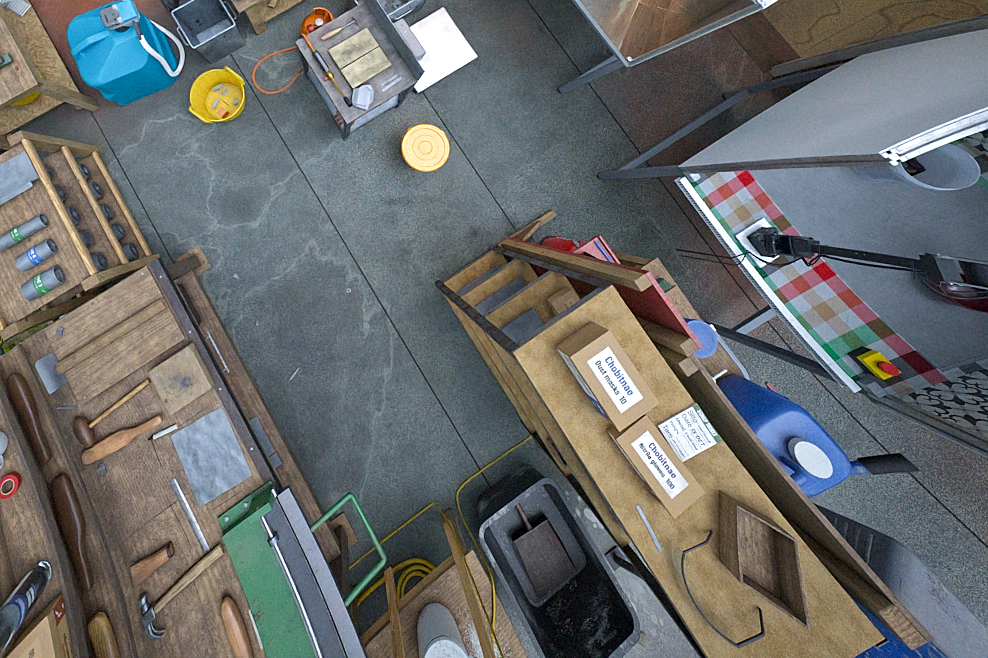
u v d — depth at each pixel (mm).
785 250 2447
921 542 3176
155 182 3468
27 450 2007
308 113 3557
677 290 2341
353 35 2829
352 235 3409
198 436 2420
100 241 2920
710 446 1833
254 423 2975
